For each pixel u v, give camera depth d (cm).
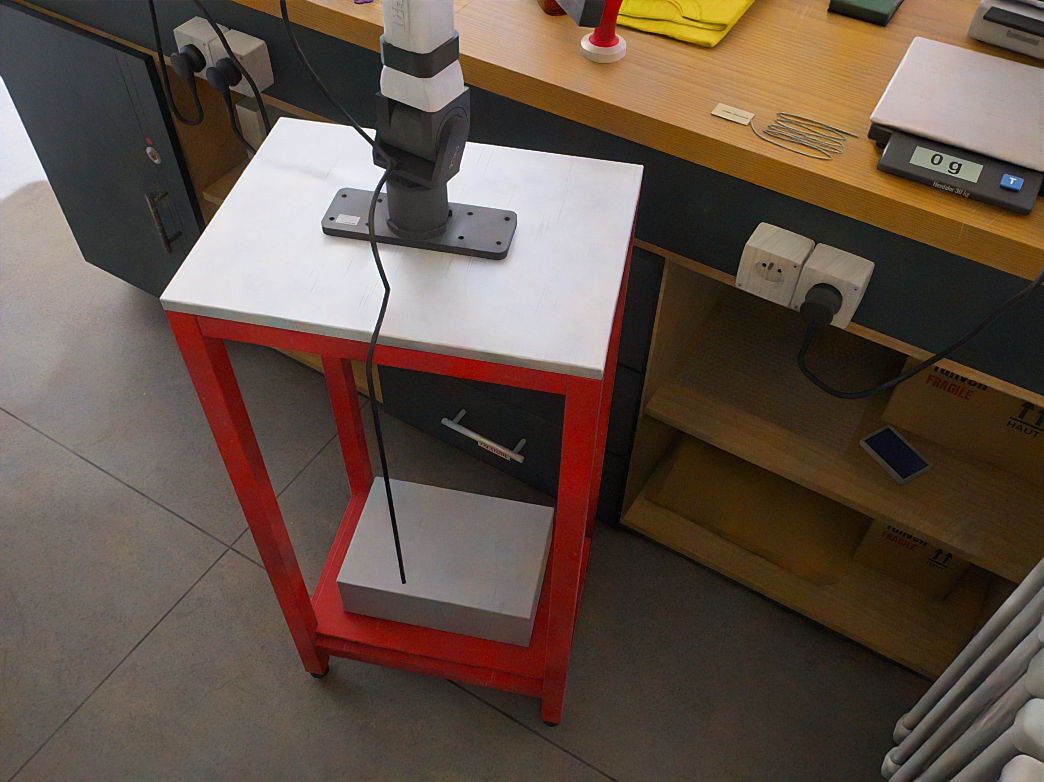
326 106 135.5
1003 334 101.4
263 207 99.7
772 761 150.2
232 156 174.1
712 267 116.9
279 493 182.5
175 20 140.7
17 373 201.9
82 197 191.4
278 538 124.4
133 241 192.4
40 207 238.9
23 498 180.8
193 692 156.1
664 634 164.3
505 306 90.4
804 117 106.9
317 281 92.3
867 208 100.0
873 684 158.9
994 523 131.0
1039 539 129.4
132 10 144.7
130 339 209.0
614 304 90.8
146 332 210.5
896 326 108.1
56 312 214.2
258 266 93.6
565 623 124.5
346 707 154.8
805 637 164.4
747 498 165.7
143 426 192.9
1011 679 98.5
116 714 153.5
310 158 105.6
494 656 145.3
